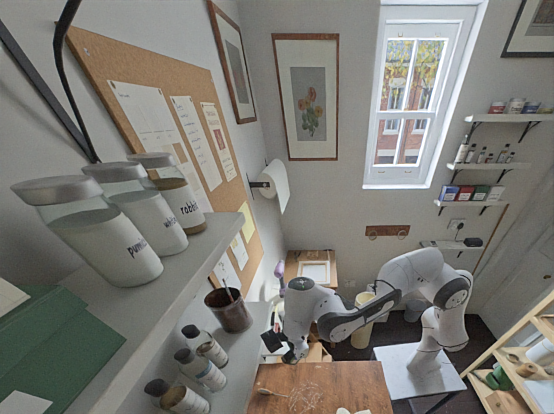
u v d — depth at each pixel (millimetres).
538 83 1215
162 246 342
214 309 554
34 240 287
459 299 549
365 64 1143
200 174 653
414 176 1670
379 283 520
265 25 1038
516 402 1561
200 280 336
